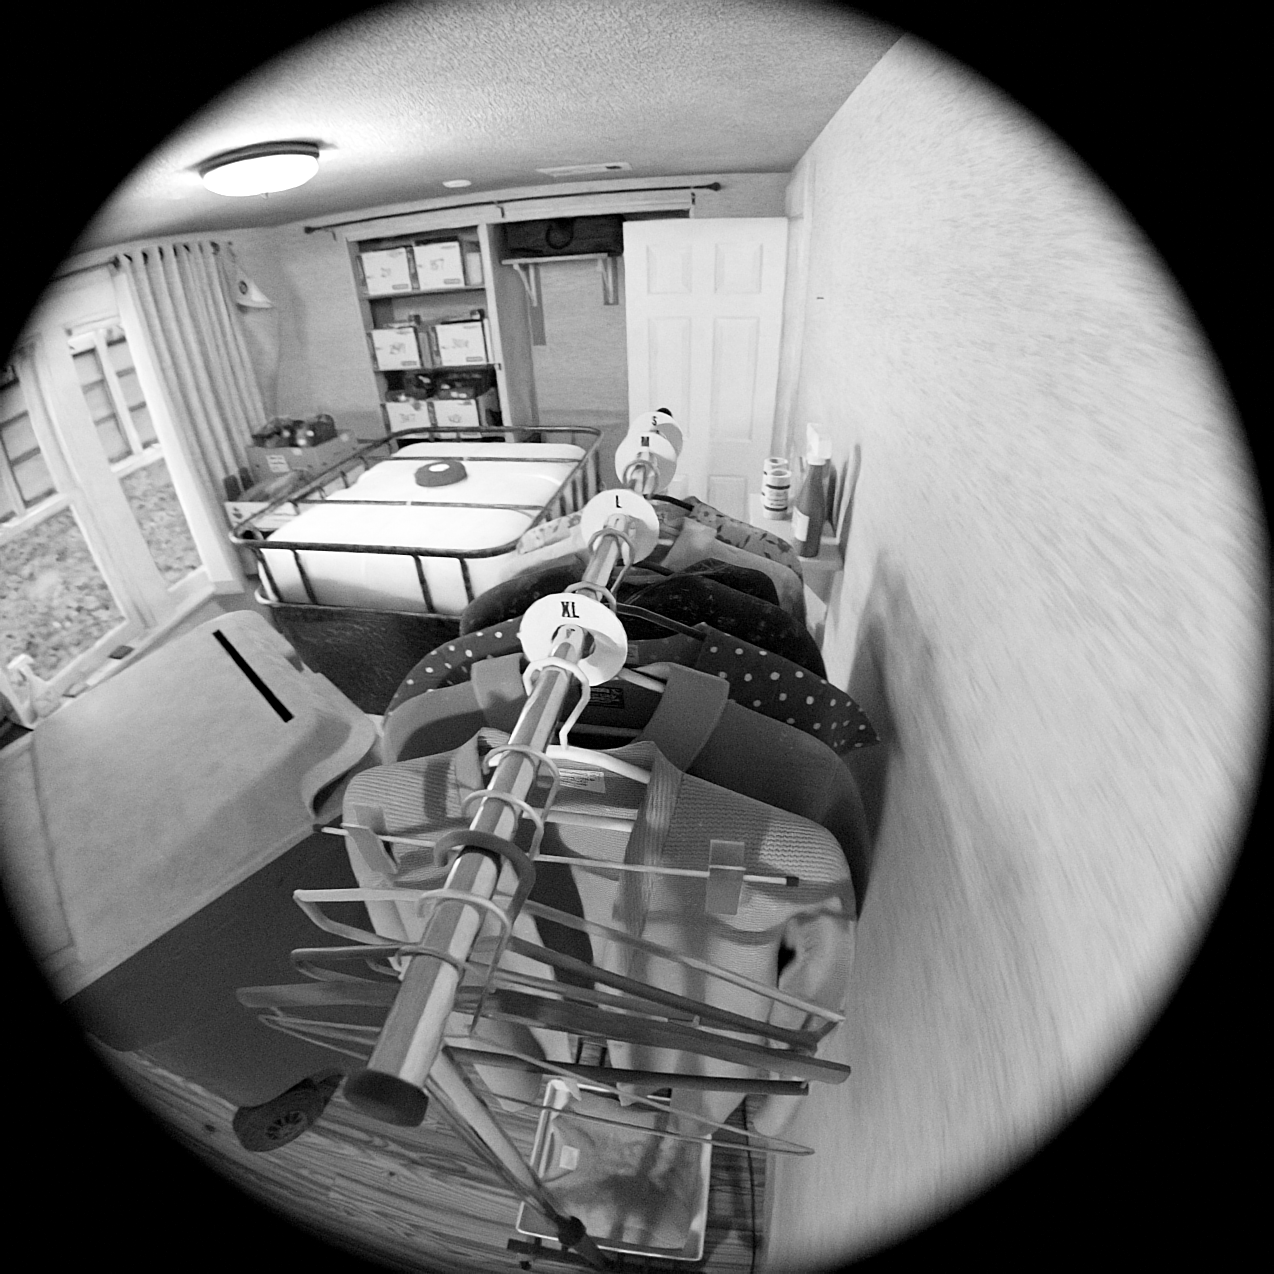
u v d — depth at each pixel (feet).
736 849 1.234
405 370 12.686
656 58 2.872
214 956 3.121
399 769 1.668
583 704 1.392
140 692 3.905
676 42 2.597
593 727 1.951
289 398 10.720
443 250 9.325
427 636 5.821
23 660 6.140
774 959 1.745
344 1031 1.337
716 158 6.669
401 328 10.931
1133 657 0.993
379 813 1.358
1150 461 0.948
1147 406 0.947
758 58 2.842
